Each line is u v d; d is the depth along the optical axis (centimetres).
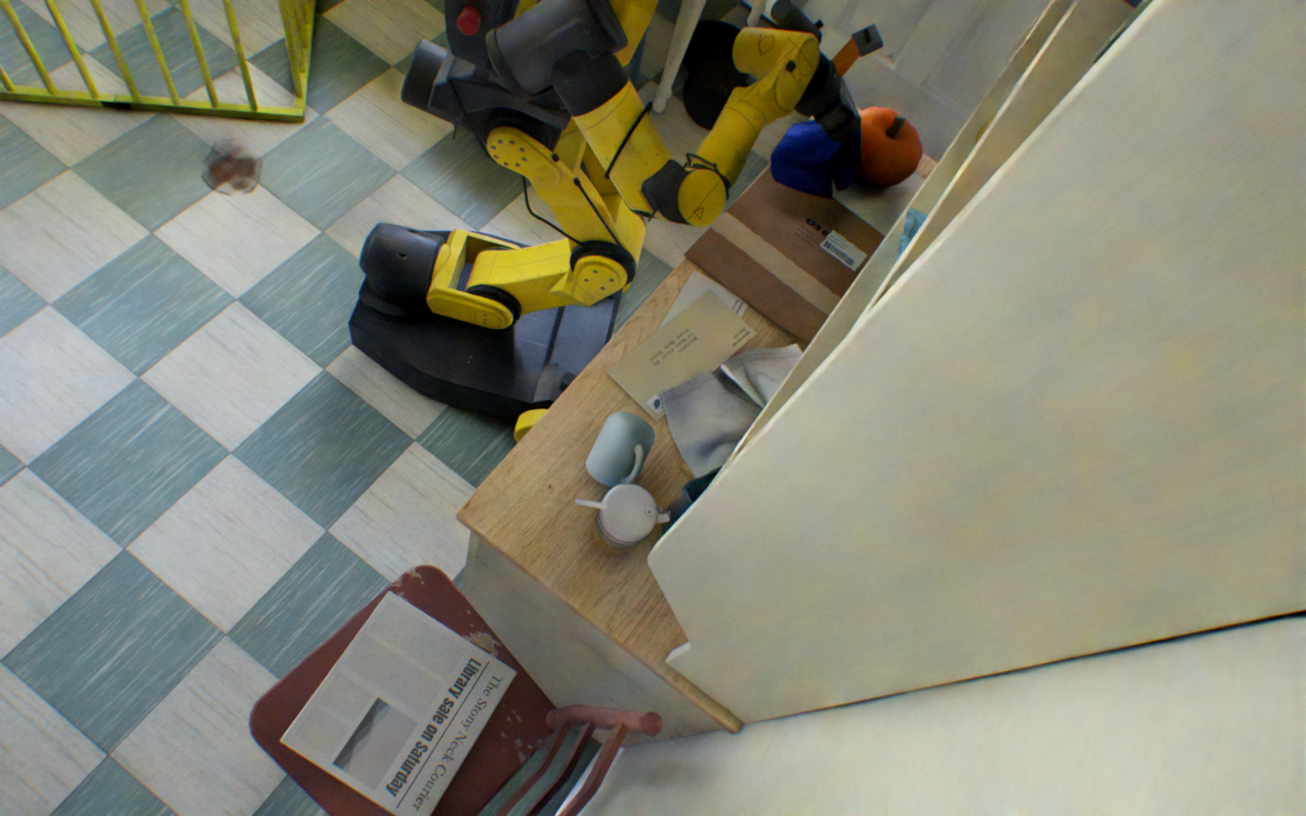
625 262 163.4
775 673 81.1
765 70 115.6
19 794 151.5
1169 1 22.6
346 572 182.6
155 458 183.5
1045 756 45.3
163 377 191.8
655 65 275.6
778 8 113.0
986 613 50.8
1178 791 35.5
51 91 213.3
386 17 257.2
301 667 131.5
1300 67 21.9
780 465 52.6
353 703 130.2
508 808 113.3
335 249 217.1
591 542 106.2
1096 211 28.3
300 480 188.9
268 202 218.5
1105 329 31.4
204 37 237.4
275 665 171.2
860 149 135.2
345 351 205.3
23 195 203.2
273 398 195.8
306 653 173.6
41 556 169.6
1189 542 36.6
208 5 242.9
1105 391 33.5
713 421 116.5
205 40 237.0
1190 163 25.3
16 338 187.6
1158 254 28.0
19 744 154.8
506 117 135.5
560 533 105.8
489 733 133.8
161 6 238.7
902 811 54.9
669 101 269.7
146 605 170.3
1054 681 49.4
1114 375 32.7
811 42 111.5
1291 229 25.0
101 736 158.5
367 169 230.5
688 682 101.3
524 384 193.9
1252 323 27.8
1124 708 42.2
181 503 180.6
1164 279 28.5
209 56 234.9
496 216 233.6
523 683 138.4
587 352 199.1
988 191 30.2
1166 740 38.1
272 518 183.9
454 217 230.2
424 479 195.9
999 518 43.4
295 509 185.9
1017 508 42.0
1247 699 35.5
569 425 112.6
